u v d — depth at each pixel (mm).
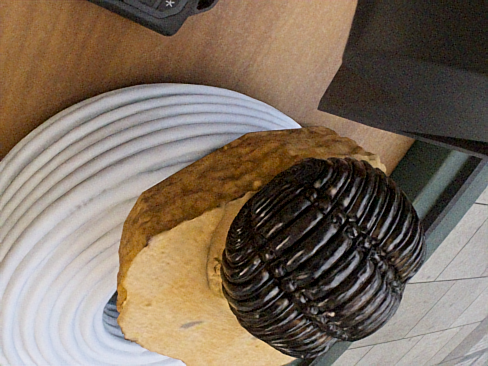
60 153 183
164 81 219
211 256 163
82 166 176
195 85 207
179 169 179
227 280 150
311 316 155
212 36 214
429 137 69
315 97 261
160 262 161
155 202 168
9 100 193
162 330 179
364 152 174
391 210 150
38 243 175
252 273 144
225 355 201
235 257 145
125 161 174
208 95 203
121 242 177
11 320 191
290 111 260
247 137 180
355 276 146
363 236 146
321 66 249
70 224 173
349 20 237
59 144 185
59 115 196
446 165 307
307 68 246
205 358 198
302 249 139
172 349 187
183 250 161
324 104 81
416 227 155
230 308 158
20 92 193
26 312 191
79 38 189
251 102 212
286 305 148
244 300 147
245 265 144
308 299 149
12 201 184
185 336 185
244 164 167
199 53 217
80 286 194
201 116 191
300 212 141
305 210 142
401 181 330
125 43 199
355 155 169
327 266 141
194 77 224
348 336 174
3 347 201
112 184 175
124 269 165
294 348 166
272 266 143
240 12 211
